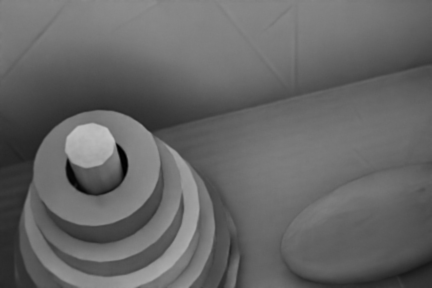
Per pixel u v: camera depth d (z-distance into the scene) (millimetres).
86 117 403
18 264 467
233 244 492
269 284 496
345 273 461
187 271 440
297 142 532
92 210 384
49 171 392
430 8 492
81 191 405
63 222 388
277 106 543
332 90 546
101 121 402
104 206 385
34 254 446
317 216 462
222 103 529
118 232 393
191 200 432
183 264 434
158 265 419
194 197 433
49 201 386
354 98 544
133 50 455
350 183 475
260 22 461
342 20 480
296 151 530
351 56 518
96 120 402
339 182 521
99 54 450
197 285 449
